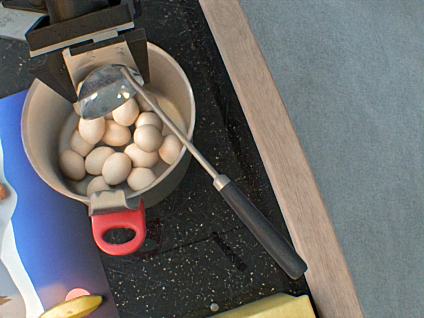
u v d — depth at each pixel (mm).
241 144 737
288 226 582
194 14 803
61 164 670
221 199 712
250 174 724
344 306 547
